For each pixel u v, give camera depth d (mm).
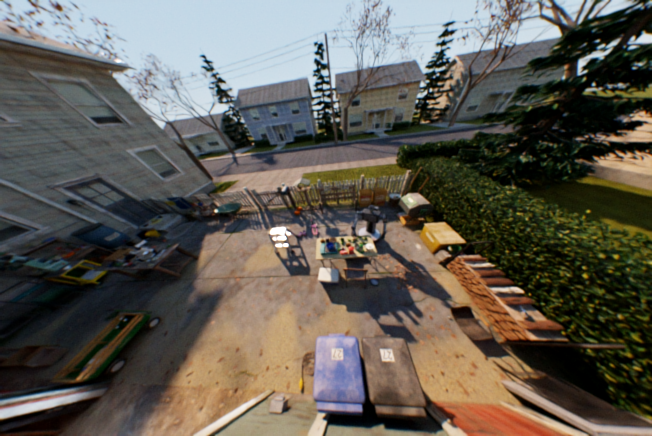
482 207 2559
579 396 1315
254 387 1886
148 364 2209
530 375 1623
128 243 4579
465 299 2405
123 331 2281
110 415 1838
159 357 2263
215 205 5417
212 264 3697
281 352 2137
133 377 2108
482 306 2128
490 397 1612
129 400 1925
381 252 3374
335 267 3196
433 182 3786
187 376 2048
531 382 1489
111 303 3134
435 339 2052
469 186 2907
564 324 1692
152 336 2515
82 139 4155
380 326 2248
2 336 2792
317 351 1493
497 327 1954
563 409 1232
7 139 3193
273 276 3198
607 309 1426
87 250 3728
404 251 3320
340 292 2742
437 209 3646
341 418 1265
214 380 1983
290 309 2604
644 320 1196
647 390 1238
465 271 2366
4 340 2764
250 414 1317
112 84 4864
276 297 2811
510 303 1807
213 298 2948
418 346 2015
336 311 2489
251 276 3266
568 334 1707
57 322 2930
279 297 2804
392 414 1154
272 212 5438
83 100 4320
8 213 3120
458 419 1271
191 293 3100
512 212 2108
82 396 1849
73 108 4059
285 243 4002
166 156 6155
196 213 5177
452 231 2987
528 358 1808
